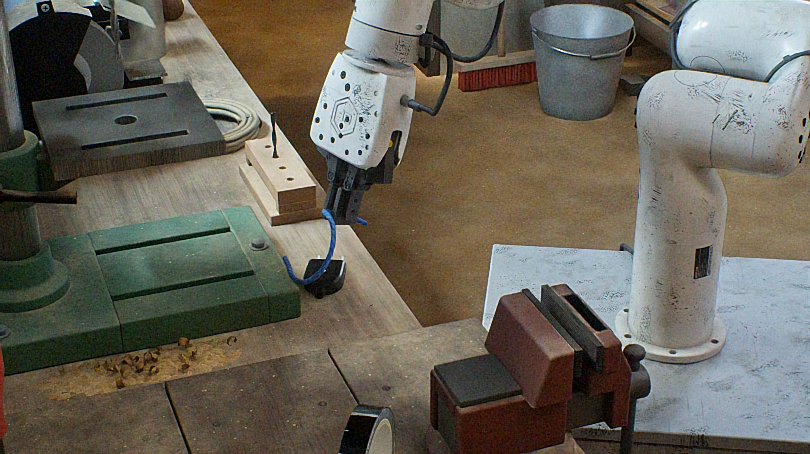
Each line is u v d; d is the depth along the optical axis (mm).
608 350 1042
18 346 1254
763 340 1508
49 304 1312
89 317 1291
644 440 1367
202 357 1288
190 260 1388
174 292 1331
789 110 1319
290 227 1525
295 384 1199
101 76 1590
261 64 4320
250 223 1459
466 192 3495
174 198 1593
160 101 1339
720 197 1413
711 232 1415
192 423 1148
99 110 1320
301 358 1235
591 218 3360
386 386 1194
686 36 1415
